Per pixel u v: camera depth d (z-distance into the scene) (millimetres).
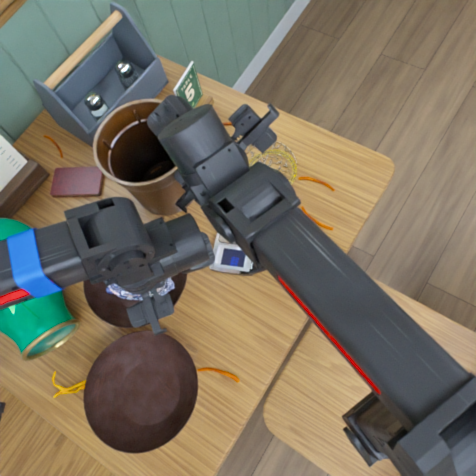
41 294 478
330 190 879
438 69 1844
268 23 1829
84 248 460
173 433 719
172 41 1381
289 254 390
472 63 1834
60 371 815
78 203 935
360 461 973
